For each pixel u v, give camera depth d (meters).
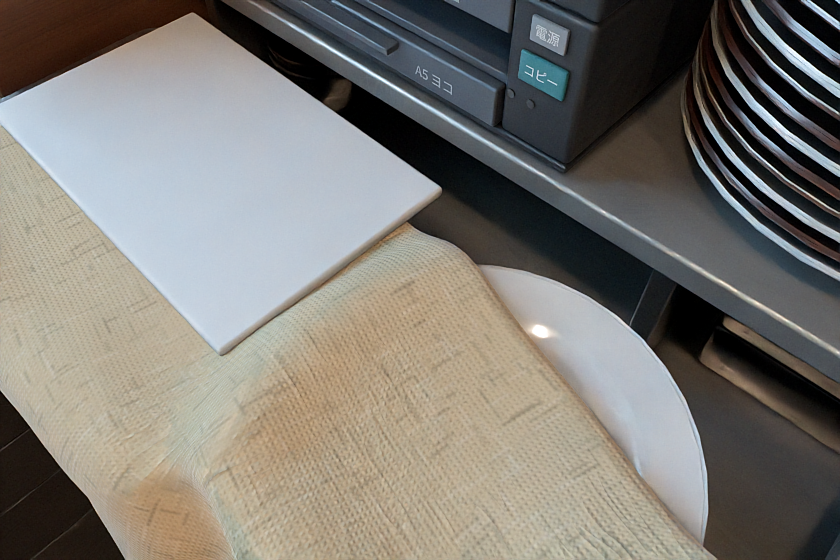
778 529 0.420
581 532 0.281
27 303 0.382
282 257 0.393
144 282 0.393
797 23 0.284
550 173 0.402
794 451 0.450
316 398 0.325
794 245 0.336
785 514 0.426
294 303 0.380
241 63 0.503
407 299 0.353
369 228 0.406
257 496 0.291
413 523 0.296
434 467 0.312
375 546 0.286
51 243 0.411
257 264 0.390
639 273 0.539
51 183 0.441
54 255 0.405
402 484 0.307
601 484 0.297
